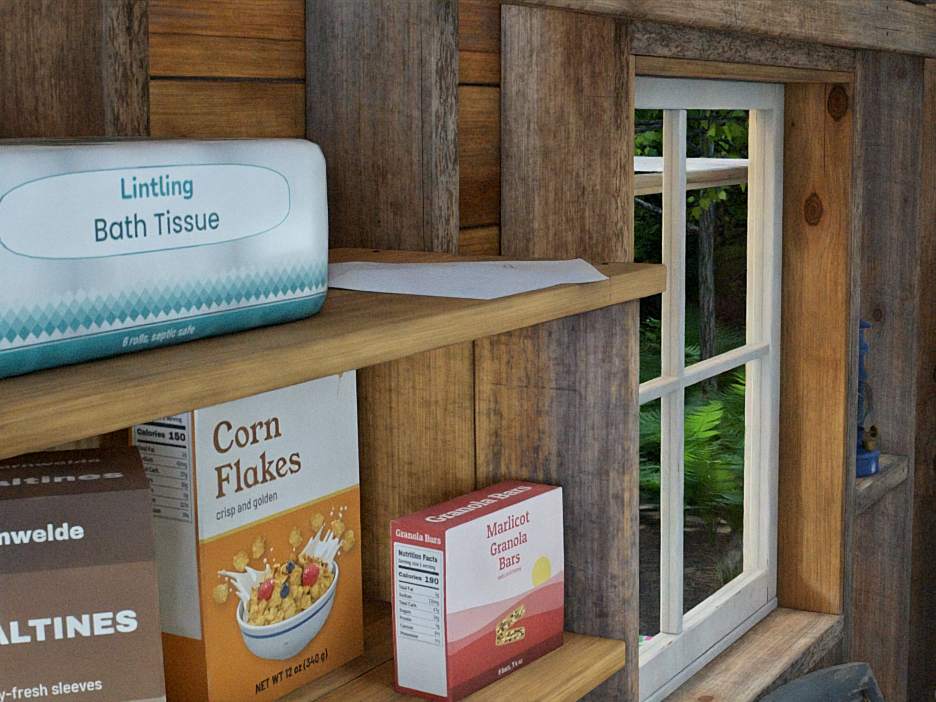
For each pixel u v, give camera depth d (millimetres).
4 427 587
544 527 1127
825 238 2567
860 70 2553
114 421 644
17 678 723
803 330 2600
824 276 2575
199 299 749
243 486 994
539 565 1123
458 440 1213
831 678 2399
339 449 1090
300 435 1048
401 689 1057
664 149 2207
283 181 804
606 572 1176
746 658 2421
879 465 2891
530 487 1143
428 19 1385
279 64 1410
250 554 1004
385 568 1255
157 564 975
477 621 1058
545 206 1771
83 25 1020
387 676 1088
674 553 2274
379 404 1239
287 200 808
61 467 779
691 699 2247
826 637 2563
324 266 847
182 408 683
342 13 1420
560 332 1167
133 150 710
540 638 1132
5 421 587
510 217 1790
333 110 1435
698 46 1935
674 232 2216
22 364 648
